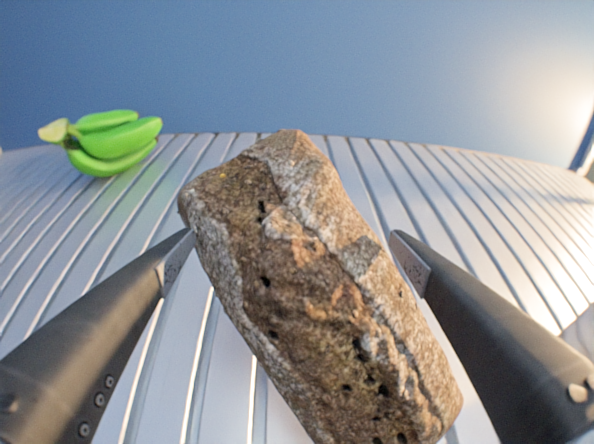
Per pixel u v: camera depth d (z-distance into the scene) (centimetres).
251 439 13.1
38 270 20.1
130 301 5.9
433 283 7.5
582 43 33.2
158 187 33.0
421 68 41.6
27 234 23.7
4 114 39.1
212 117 46.7
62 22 30.9
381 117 47.7
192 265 23.2
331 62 41.4
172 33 36.5
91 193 31.2
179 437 12.2
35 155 41.7
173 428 12.5
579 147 49.4
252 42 38.9
